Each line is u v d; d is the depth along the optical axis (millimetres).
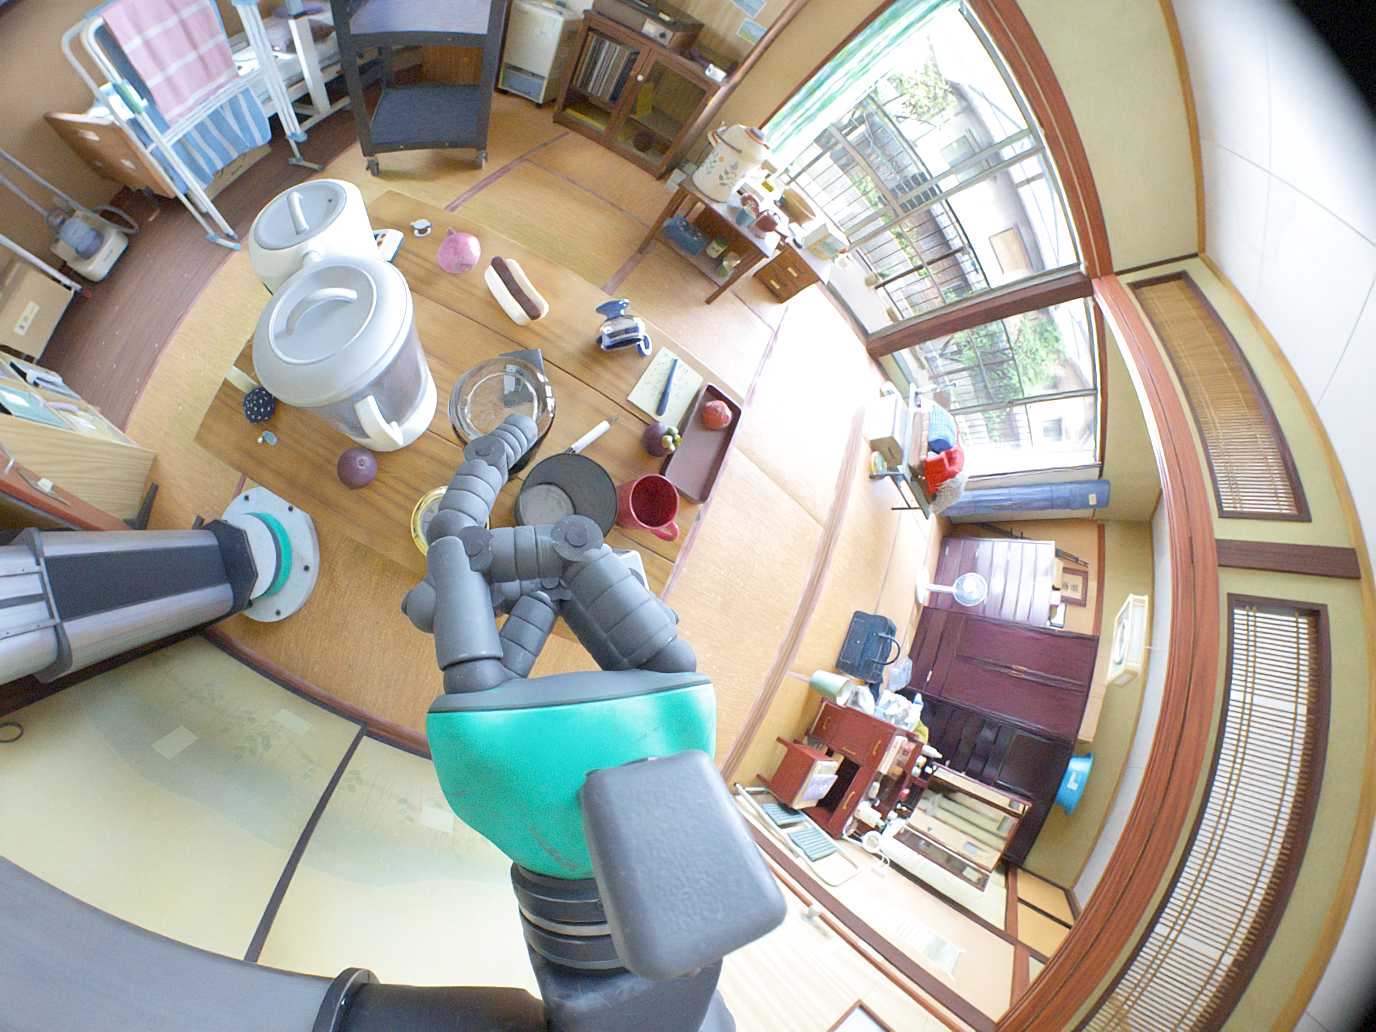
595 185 1068
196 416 528
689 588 1451
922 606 2716
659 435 513
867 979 417
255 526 633
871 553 2105
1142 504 918
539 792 65
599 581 101
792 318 1642
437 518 95
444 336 405
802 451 1703
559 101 745
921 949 496
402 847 577
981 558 2382
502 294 399
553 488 501
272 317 137
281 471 319
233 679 589
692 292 1344
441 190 790
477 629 84
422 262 362
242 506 655
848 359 1906
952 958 406
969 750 1729
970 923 571
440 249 331
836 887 940
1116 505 1177
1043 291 703
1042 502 1709
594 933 53
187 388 480
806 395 1705
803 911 777
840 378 1859
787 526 1683
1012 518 2284
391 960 272
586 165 1026
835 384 1833
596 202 1087
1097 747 935
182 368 446
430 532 94
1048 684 1356
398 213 318
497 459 111
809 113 663
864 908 787
